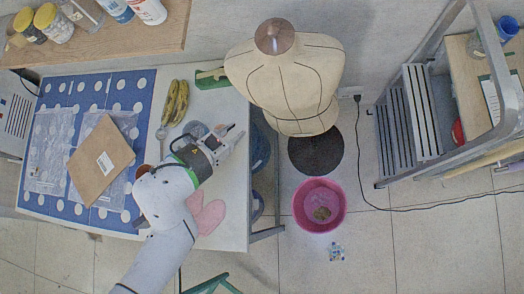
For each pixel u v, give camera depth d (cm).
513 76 89.5
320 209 147.0
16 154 102.2
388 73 128.8
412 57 108.5
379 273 131.5
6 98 101.5
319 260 138.5
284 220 150.2
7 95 102.3
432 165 89.8
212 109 102.8
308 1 84.3
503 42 91.1
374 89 144.6
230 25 93.1
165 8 68.5
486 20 66.8
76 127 105.2
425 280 126.1
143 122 103.1
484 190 141.9
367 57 114.9
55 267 142.5
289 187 158.1
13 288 133.3
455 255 129.3
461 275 123.8
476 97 88.9
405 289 125.6
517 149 58.6
